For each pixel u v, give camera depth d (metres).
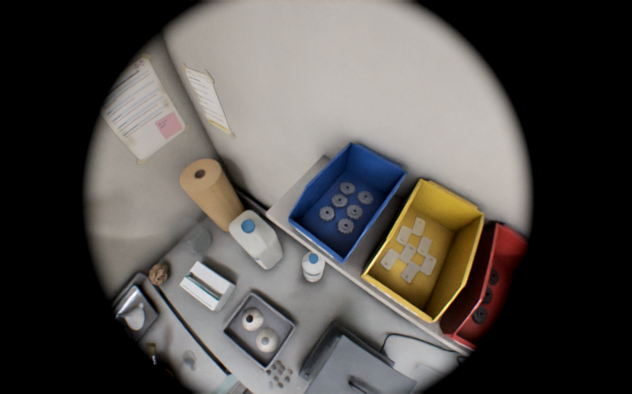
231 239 0.974
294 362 0.699
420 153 0.277
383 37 0.200
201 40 0.393
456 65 0.174
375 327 0.758
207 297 0.766
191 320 0.775
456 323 0.213
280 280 0.868
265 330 0.746
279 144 0.508
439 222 0.324
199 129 0.771
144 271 0.883
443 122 0.226
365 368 0.447
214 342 0.733
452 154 0.246
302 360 0.702
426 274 0.282
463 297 0.233
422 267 0.288
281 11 0.245
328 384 0.430
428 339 0.720
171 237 0.935
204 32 0.368
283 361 0.701
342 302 0.815
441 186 0.283
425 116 0.236
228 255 0.931
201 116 0.716
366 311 0.793
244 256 0.928
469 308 0.207
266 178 0.738
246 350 0.703
